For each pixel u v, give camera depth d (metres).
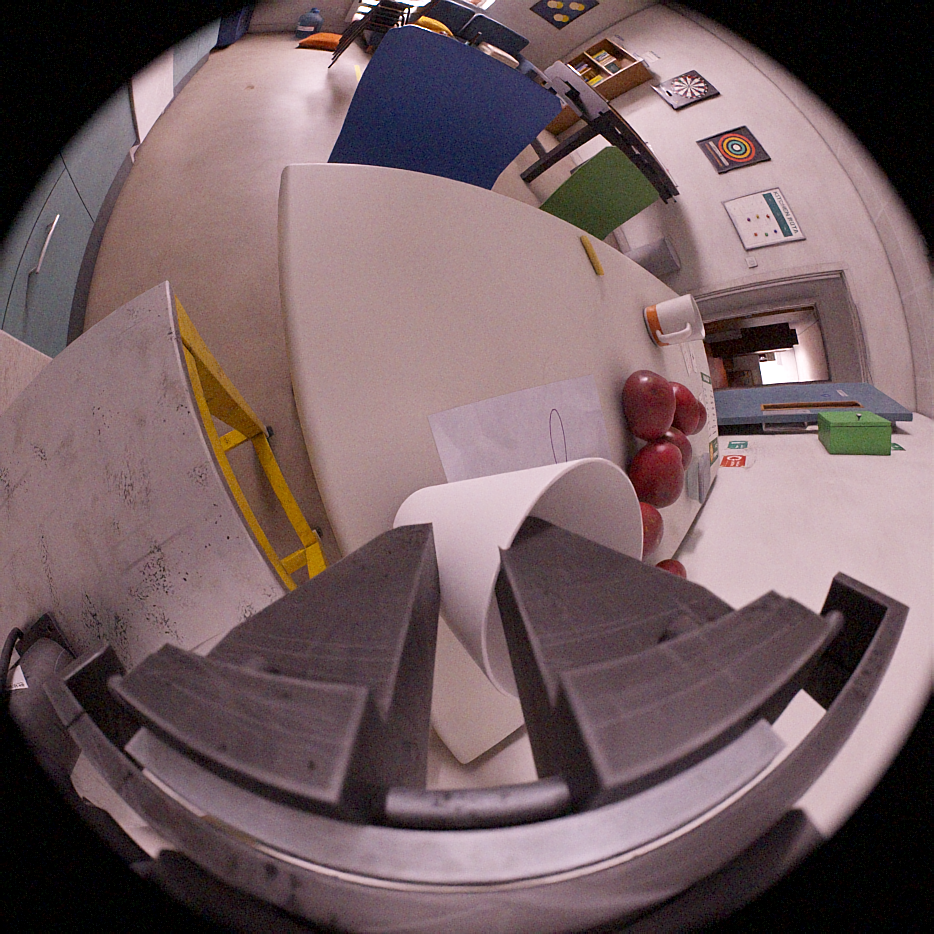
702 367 0.679
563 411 0.260
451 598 0.084
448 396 0.195
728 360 5.677
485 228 0.210
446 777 0.222
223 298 0.585
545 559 0.060
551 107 0.238
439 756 0.257
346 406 0.159
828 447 0.551
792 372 5.618
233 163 0.434
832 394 0.748
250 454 0.687
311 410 0.148
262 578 0.127
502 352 0.220
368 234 0.155
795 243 0.648
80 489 0.059
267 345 0.691
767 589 0.302
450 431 0.196
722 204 0.986
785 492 0.524
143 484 0.088
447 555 0.092
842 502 0.316
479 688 0.217
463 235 0.198
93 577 0.061
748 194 0.729
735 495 0.658
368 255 0.157
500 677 0.084
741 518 0.539
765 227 0.795
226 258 0.558
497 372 0.218
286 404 0.741
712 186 0.945
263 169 0.523
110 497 0.074
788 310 1.528
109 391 0.070
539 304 0.245
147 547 0.088
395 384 0.174
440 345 0.190
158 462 0.094
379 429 0.170
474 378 0.206
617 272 0.353
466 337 0.202
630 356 0.350
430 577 0.074
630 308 0.365
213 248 0.520
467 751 0.213
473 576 0.074
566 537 0.070
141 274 0.375
